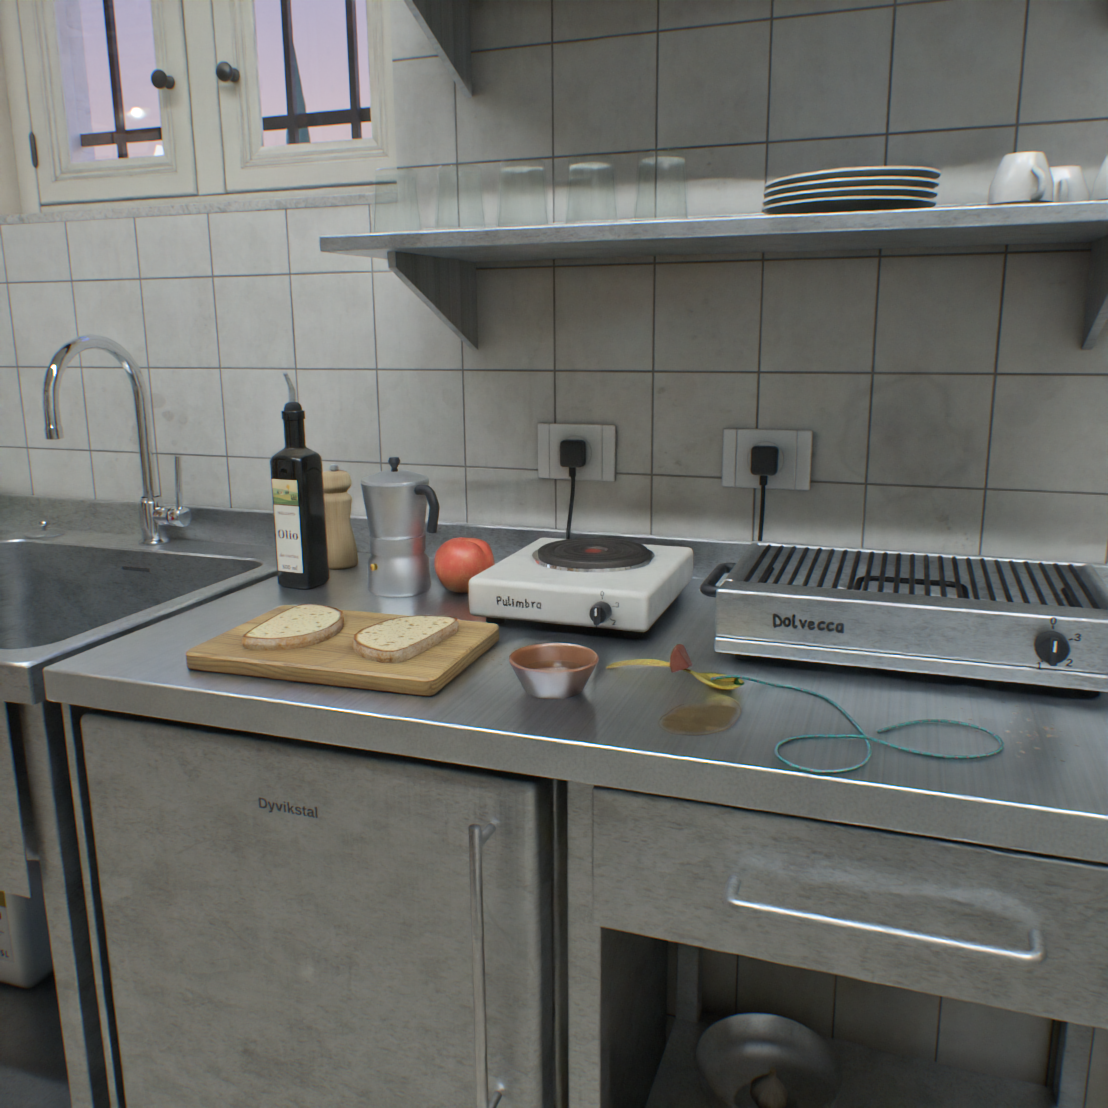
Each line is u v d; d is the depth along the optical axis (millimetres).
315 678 1033
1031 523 1292
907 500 1338
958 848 797
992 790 789
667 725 921
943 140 1235
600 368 1446
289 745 1020
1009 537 1304
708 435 1412
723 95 1312
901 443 1326
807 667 1074
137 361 1727
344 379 1595
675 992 1620
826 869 839
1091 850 754
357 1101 1081
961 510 1318
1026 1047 1438
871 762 841
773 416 1376
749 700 981
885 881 823
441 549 1372
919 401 1307
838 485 1365
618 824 898
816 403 1353
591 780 889
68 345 1522
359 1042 1063
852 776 815
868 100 1255
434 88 1444
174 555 1661
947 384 1292
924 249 1268
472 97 1428
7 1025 1549
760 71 1291
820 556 1273
